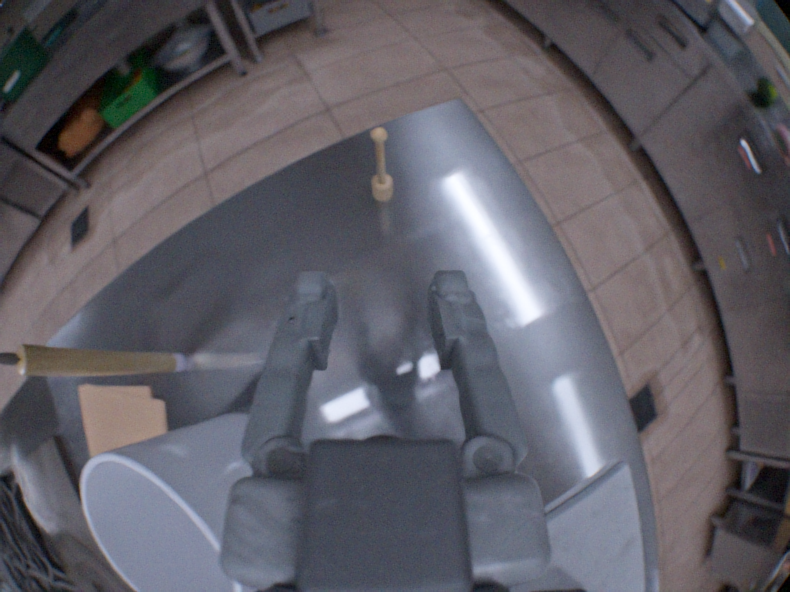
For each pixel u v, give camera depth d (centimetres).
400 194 33.6
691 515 98.9
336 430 30.2
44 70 49.1
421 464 6.1
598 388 30.3
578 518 26.4
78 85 74.3
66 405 30.2
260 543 6.1
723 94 53.2
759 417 75.3
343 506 5.3
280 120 134.0
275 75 139.2
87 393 30.3
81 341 31.7
